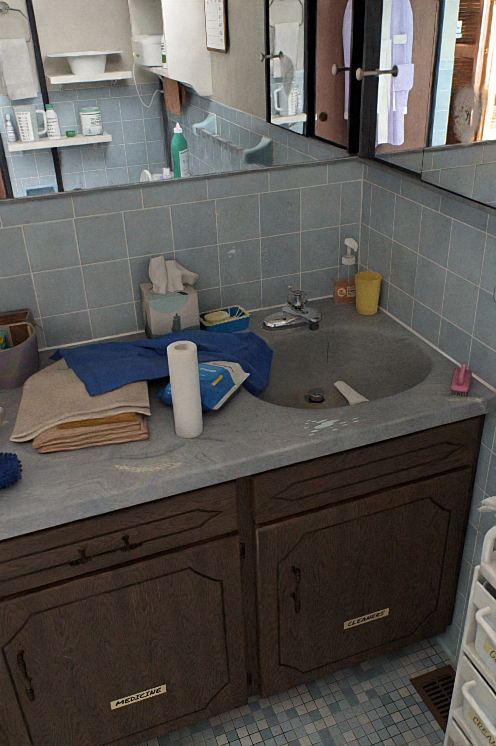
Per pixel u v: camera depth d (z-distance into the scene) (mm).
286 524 1317
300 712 1629
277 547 1337
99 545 1179
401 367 1613
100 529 1164
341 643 1555
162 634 1335
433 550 1518
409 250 1553
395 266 1624
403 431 1300
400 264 1601
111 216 1510
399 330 1617
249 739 1575
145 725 1443
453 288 1424
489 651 1063
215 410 1336
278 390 1633
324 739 1568
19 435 1255
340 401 1607
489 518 1469
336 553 1407
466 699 1095
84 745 1403
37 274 1511
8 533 1091
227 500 1236
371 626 1566
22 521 1090
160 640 1341
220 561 1300
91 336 1623
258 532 1301
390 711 1623
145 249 1572
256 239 1660
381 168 1537
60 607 1212
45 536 1130
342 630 1534
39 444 1226
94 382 1342
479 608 1060
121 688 1364
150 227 1553
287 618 1447
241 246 1654
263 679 1515
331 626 1513
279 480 1258
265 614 1416
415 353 1565
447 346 1487
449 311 1454
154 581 1263
